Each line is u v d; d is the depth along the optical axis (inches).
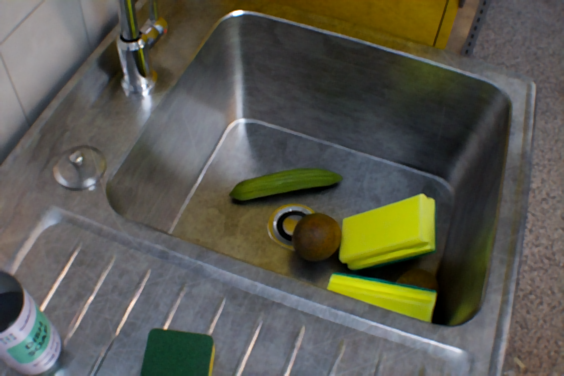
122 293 23.58
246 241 35.98
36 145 25.60
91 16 28.82
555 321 59.50
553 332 58.69
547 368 56.13
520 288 61.99
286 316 23.32
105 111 29.38
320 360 22.22
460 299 27.48
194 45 32.71
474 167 35.63
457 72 32.64
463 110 34.55
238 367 21.81
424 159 38.93
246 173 39.17
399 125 37.47
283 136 41.28
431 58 32.98
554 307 60.56
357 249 33.48
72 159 26.12
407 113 36.45
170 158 33.26
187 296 23.67
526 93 31.67
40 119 25.77
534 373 55.81
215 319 23.02
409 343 22.68
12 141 25.71
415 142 38.07
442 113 35.36
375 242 32.69
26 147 24.86
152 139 30.18
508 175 27.93
